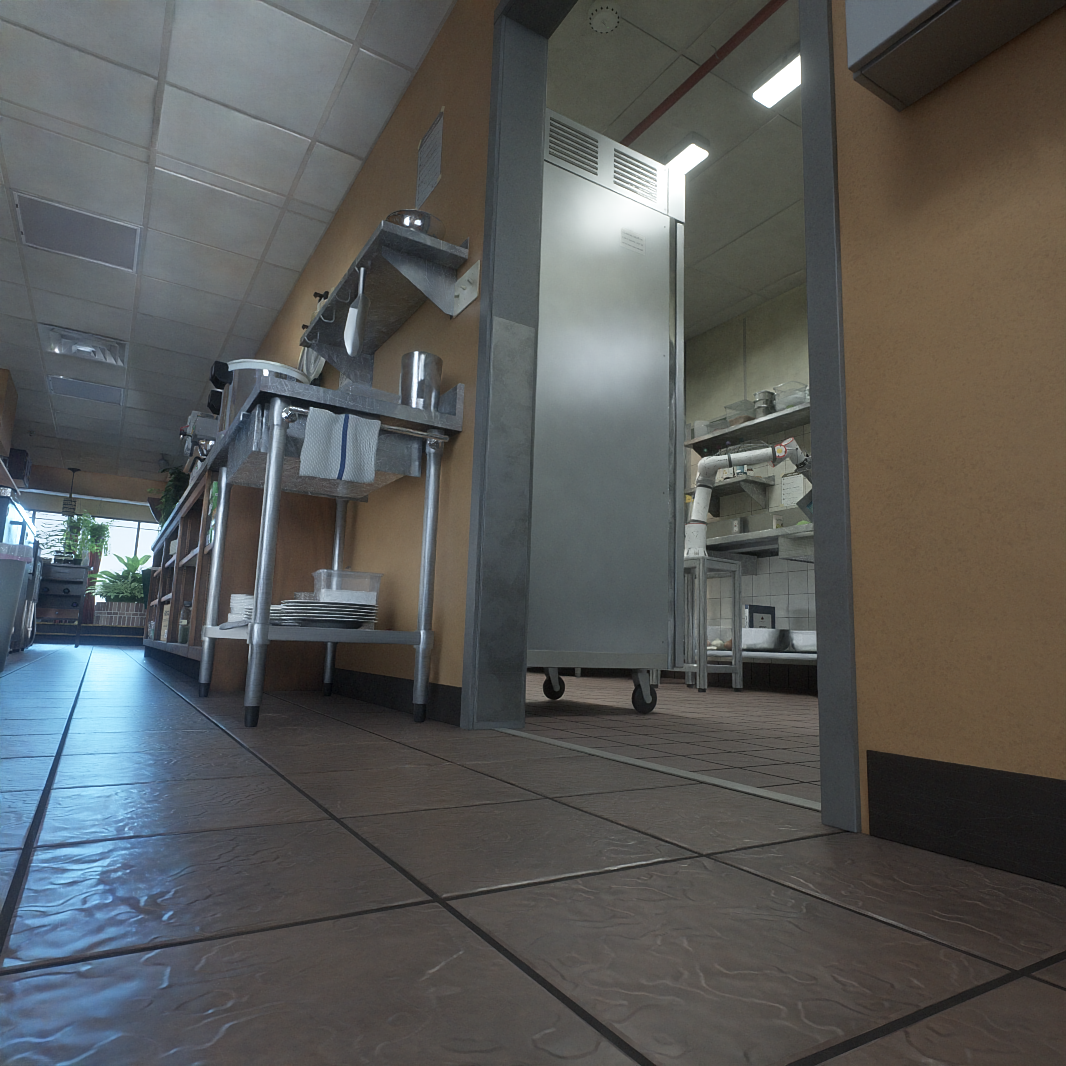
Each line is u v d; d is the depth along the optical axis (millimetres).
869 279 941
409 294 2345
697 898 616
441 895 604
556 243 2324
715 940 528
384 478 2087
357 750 1378
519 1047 378
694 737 1765
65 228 3919
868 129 968
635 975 468
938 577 820
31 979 434
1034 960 514
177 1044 370
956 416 823
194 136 3160
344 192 3521
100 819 809
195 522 4319
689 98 3221
